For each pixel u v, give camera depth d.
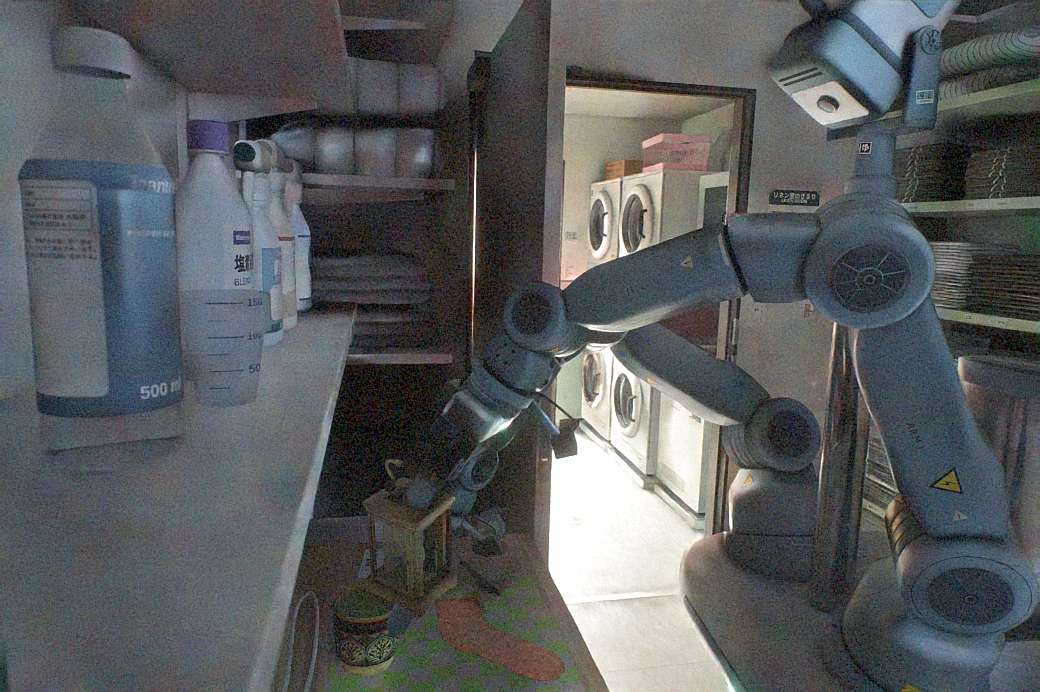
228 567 0.247
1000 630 0.627
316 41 0.671
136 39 0.684
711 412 1.014
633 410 4.081
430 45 1.577
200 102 0.943
